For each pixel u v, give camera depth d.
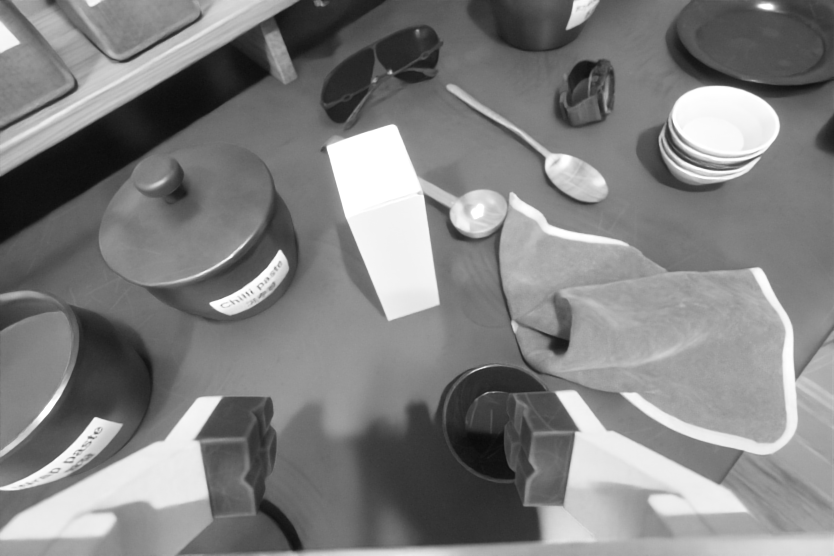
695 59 0.448
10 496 0.312
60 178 0.464
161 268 0.277
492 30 0.506
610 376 0.296
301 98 0.485
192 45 0.397
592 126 0.420
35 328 0.309
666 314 0.296
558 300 0.309
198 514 0.079
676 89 0.431
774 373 0.293
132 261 0.281
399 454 0.297
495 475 0.264
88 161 0.473
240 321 0.359
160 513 0.072
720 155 0.327
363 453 0.300
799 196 0.359
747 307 0.301
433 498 0.282
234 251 0.280
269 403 0.093
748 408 0.285
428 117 0.449
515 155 0.412
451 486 0.285
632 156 0.397
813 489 1.006
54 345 0.300
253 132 0.466
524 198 0.388
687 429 0.283
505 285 0.337
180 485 0.075
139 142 0.479
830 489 0.976
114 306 0.379
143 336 0.362
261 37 0.456
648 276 0.333
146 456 0.073
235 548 0.265
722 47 0.443
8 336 0.308
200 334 0.357
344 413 0.314
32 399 0.283
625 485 0.074
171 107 0.502
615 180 0.387
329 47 0.524
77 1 0.336
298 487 0.294
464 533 0.271
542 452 0.083
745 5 0.464
